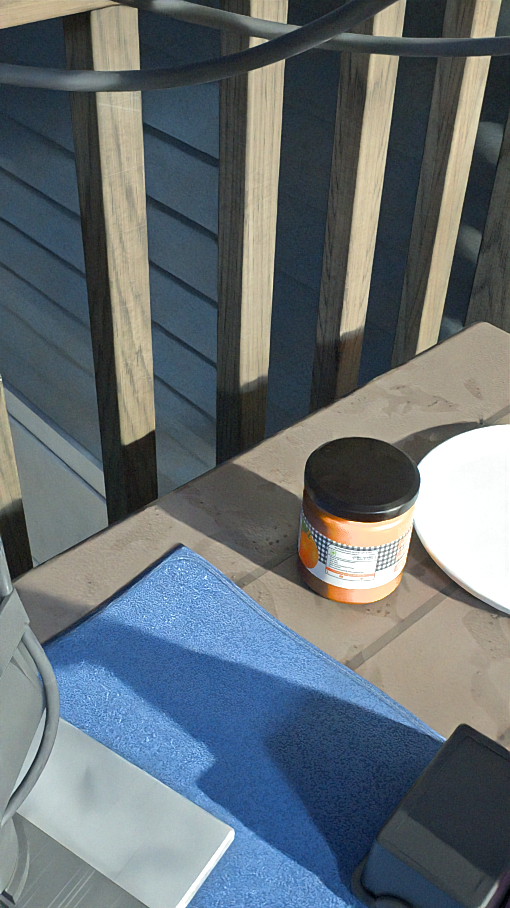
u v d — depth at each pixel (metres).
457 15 0.797
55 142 1.780
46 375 2.264
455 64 0.818
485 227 1.009
